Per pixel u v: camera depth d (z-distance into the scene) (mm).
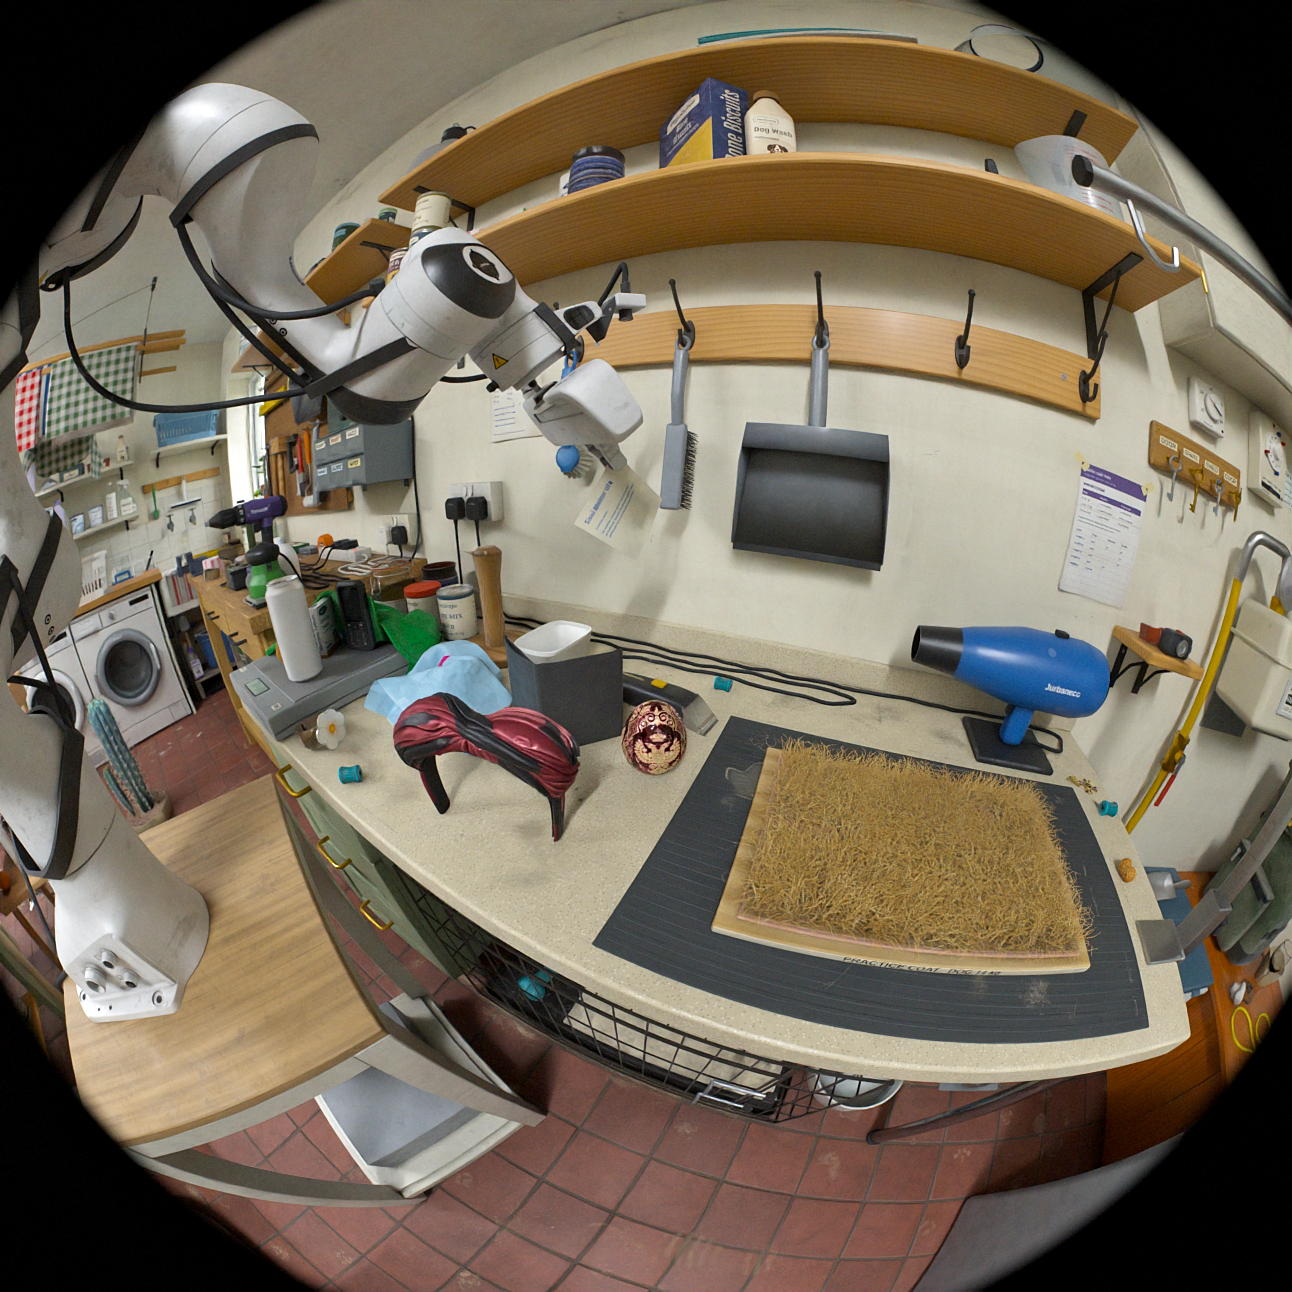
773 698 644
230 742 1488
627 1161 417
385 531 1009
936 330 411
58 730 93
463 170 441
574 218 413
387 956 557
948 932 236
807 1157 390
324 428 1063
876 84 161
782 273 481
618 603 844
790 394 564
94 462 676
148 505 1386
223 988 152
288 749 459
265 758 1442
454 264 200
